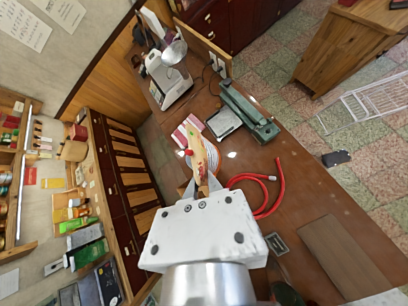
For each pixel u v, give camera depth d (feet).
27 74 3.021
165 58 1.486
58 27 2.682
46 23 2.532
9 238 1.815
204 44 1.910
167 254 0.195
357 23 1.970
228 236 0.185
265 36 4.945
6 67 2.704
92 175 3.511
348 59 2.410
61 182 3.412
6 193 2.261
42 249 2.372
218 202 0.254
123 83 4.724
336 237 1.237
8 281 1.815
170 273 0.167
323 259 1.248
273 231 1.512
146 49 3.449
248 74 4.995
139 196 4.362
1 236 1.902
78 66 3.524
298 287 1.300
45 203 2.849
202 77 2.188
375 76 3.257
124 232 3.077
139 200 4.246
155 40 3.342
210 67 2.349
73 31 2.870
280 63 4.515
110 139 4.765
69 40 2.968
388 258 1.046
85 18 2.805
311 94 3.928
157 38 3.319
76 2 2.520
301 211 1.426
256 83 4.793
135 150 5.911
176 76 2.174
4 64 2.648
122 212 3.384
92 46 3.326
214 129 1.961
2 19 2.160
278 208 1.534
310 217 1.378
